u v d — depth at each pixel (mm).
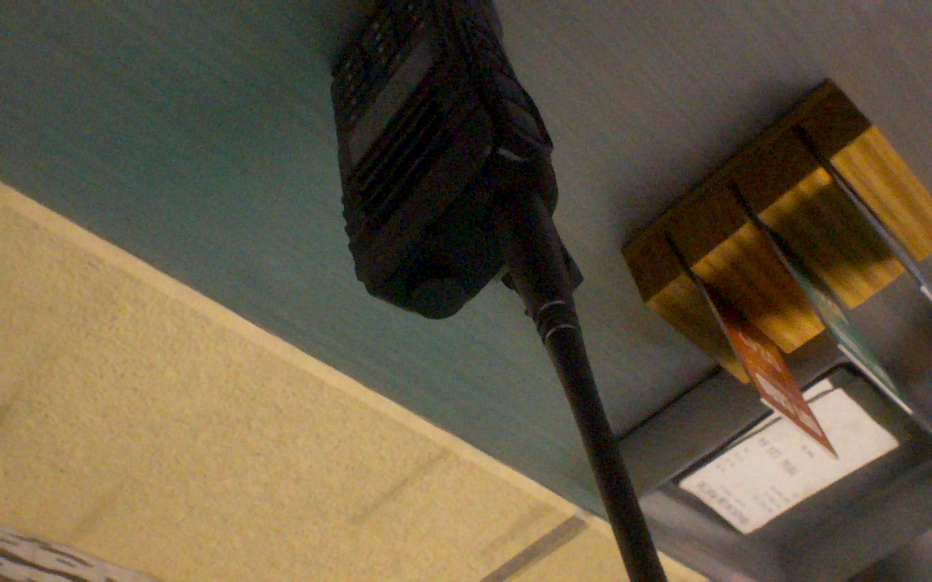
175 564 481
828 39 352
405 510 485
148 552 472
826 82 362
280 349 404
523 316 414
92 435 415
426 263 244
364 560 507
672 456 450
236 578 497
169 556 476
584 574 552
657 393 461
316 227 365
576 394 187
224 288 376
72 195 339
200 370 402
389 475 466
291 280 380
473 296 254
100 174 335
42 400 397
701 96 358
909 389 494
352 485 466
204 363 399
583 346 197
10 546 434
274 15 310
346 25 316
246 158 341
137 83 316
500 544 519
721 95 359
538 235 216
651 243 387
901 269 386
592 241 394
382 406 437
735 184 377
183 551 476
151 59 312
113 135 327
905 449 522
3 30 298
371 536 494
